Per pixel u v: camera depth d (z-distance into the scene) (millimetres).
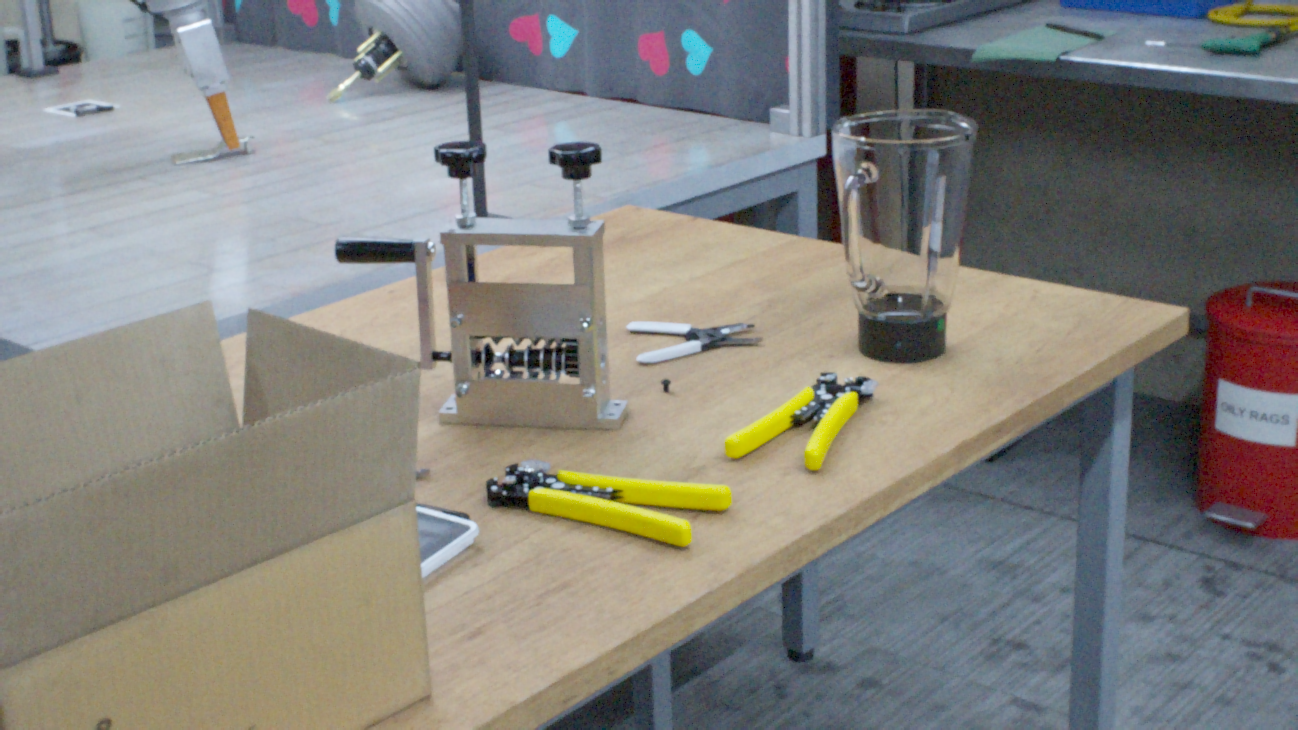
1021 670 3075
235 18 3838
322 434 1135
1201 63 3251
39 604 1024
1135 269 4164
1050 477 3817
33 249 2375
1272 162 3888
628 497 1555
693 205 2658
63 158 2859
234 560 1120
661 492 1544
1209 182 3991
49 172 2774
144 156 2854
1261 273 3973
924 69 4308
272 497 1124
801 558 1500
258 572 1138
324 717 1203
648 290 2124
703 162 2692
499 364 1904
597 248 1688
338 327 2037
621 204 2529
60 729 1058
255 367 1327
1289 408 3417
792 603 3093
